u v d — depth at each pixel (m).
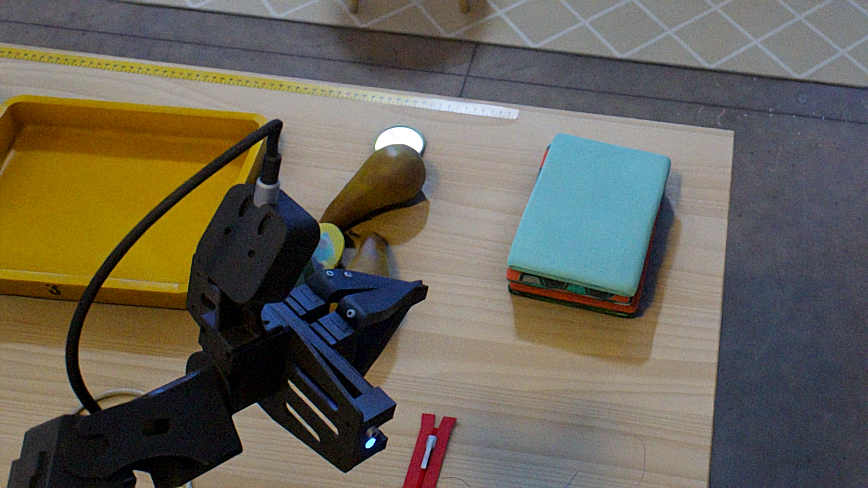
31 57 1.269
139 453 0.494
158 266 1.068
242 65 2.353
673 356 1.025
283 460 0.938
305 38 2.422
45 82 1.242
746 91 2.361
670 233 1.127
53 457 0.474
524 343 1.029
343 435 0.547
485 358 1.016
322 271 0.617
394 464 0.939
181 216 1.112
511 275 1.037
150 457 0.529
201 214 1.115
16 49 1.278
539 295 1.055
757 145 2.251
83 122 1.180
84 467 0.479
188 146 1.179
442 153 1.192
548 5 2.527
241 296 0.514
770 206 2.138
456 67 2.377
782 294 1.993
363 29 2.446
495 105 1.246
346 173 1.166
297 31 2.437
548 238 1.050
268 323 0.555
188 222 1.107
